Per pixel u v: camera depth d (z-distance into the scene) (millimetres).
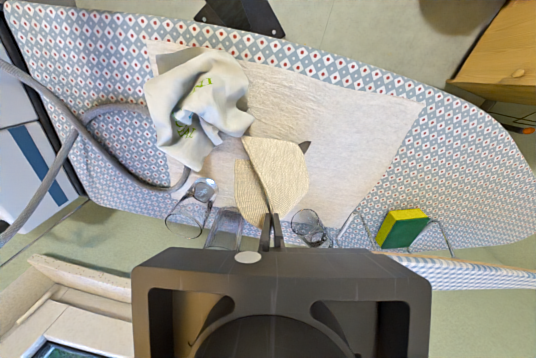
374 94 201
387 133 229
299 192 194
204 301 60
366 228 284
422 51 797
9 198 230
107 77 210
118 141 268
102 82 214
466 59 784
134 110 223
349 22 765
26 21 171
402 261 224
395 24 747
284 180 188
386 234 320
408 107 205
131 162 292
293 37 825
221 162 278
